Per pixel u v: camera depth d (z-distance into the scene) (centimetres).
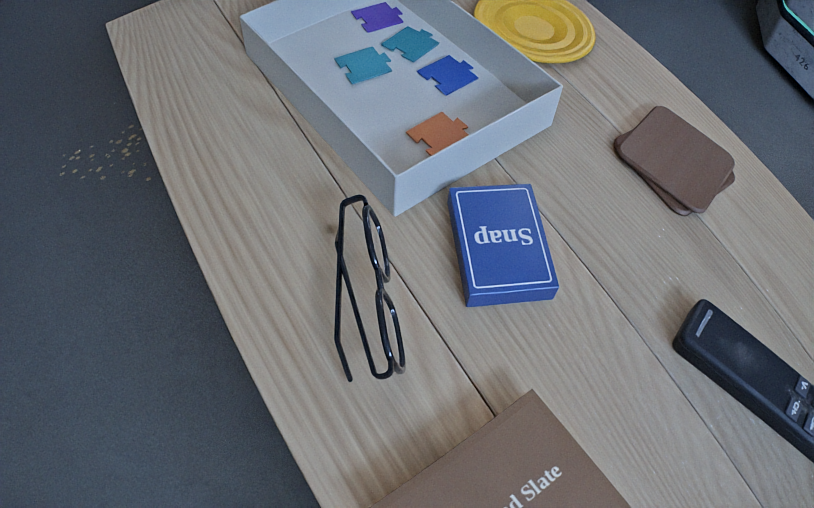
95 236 93.4
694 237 45.0
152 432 76.8
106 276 89.5
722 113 114.3
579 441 36.4
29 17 129.6
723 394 38.0
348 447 36.0
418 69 53.7
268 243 43.6
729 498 33.9
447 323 40.6
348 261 43.0
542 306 41.5
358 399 37.7
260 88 52.3
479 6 58.3
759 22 129.8
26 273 89.2
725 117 113.7
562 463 33.4
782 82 122.9
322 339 39.8
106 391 79.5
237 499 72.7
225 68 53.8
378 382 38.3
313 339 39.7
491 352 39.6
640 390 38.2
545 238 42.1
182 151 48.2
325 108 45.2
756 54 128.0
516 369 39.0
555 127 50.7
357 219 44.9
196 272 90.4
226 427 77.8
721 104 115.9
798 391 35.6
